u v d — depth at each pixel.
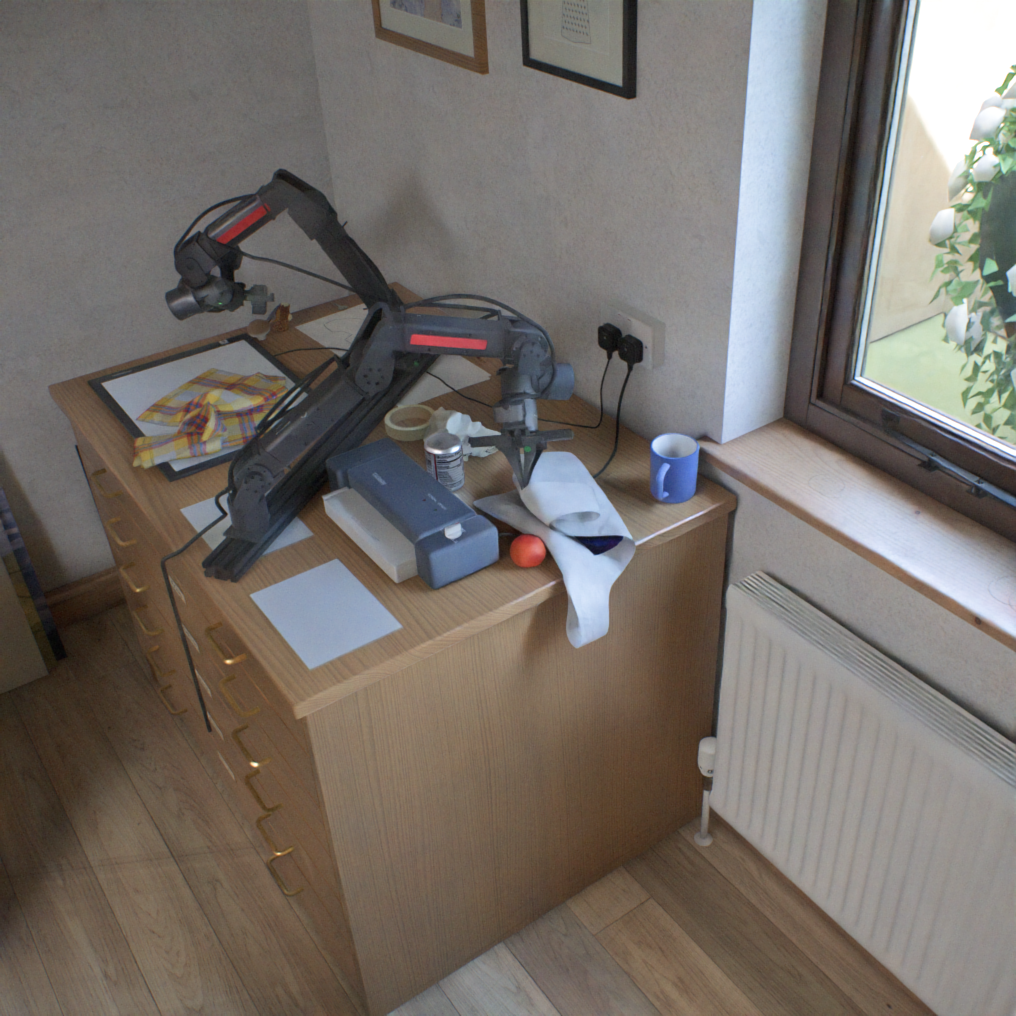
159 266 2.777
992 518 1.752
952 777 1.648
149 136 2.621
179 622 1.951
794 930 2.233
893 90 1.655
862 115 1.703
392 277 2.853
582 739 2.071
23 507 2.860
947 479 1.798
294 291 3.025
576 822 2.190
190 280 2.168
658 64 1.778
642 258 1.990
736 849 2.397
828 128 1.739
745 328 1.889
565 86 1.993
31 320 2.658
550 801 2.103
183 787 2.589
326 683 1.624
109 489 2.345
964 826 1.666
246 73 2.684
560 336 2.304
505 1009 2.117
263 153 2.799
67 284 2.668
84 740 2.720
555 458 2.023
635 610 1.982
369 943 1.978
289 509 1.936
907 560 1.708
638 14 1.775
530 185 2.195
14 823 2.519
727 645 2.006
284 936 2.261
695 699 2.236
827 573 1.889
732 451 1.975
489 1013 2.112
